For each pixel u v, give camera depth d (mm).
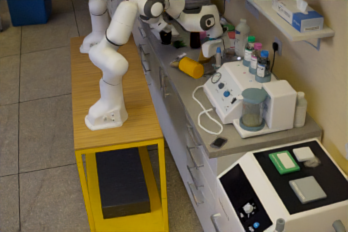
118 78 2361
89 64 3056
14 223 3069
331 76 2196
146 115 2572
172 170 3478
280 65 2735
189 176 2934
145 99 2700
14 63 4906
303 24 2058
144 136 2422
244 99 2217
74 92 2784
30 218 3108
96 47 2366
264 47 2913
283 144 2322
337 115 2203
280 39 2670
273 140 2290
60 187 3354
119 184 2997
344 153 2193
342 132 2182
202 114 2475
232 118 2367
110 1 5333
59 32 5485
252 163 2128
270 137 2302
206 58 2907
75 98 2731
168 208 3169
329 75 2213
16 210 3169
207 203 2601
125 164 3152
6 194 3298
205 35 3140
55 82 4548
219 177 2206
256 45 2390
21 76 4672
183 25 2658
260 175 2059
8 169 3521
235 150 2261
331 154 2319
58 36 5396
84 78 2912
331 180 2001
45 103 4252
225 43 2770
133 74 2931
